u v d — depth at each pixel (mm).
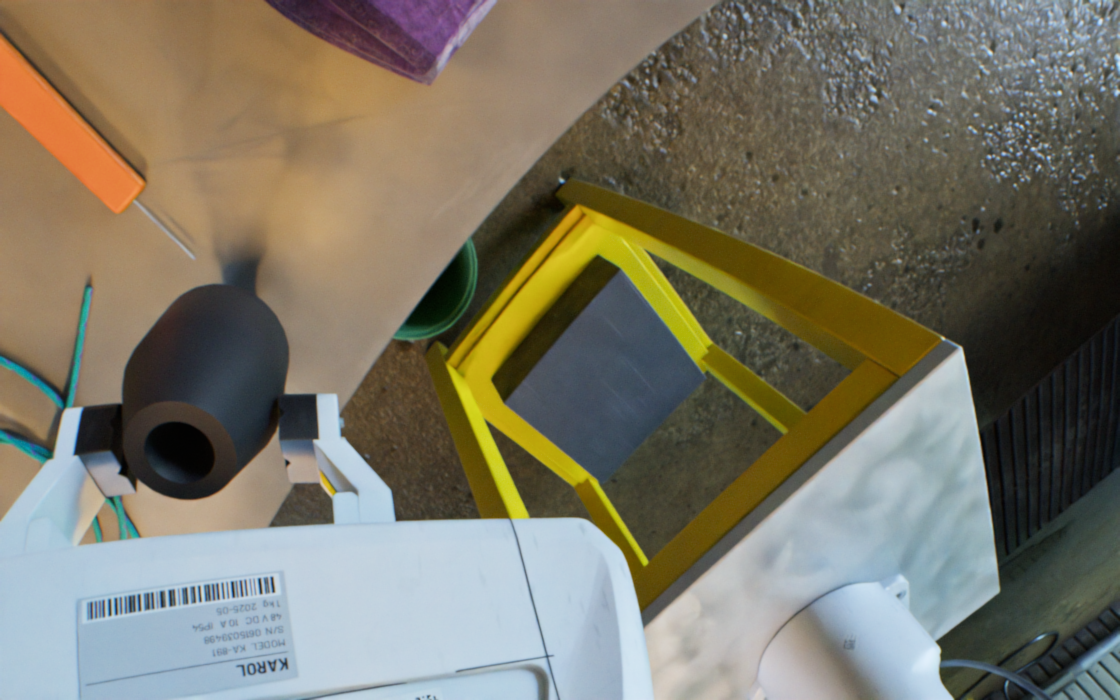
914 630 443
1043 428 1691
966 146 858
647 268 799
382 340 192
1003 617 2881
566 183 739
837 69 697
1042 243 1098
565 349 758
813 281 382
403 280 178
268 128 121
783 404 807
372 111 131
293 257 157
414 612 112
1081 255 1153
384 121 135
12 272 112
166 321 104
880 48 669
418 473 1067
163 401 92
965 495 418
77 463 98
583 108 152
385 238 165
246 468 206
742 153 796
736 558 376
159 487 104
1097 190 985
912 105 772
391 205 157
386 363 882
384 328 189
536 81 140
